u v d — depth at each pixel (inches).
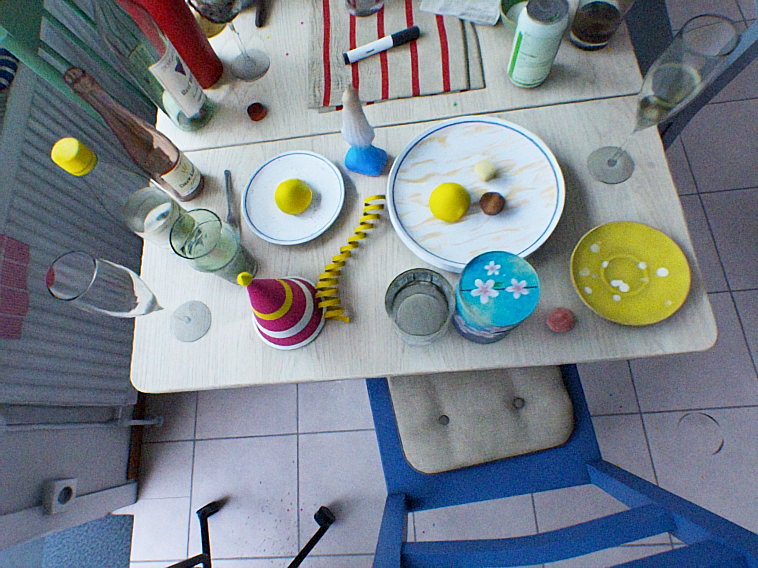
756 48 29.16
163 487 49.35
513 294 17.03
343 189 23.98
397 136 25.40
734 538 16.16
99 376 41.27
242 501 47.91
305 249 23.96
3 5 25.42
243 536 46.84
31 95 36.26
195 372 22.62
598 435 45.72
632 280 21.18
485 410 30.03
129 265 47.20
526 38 22.06
